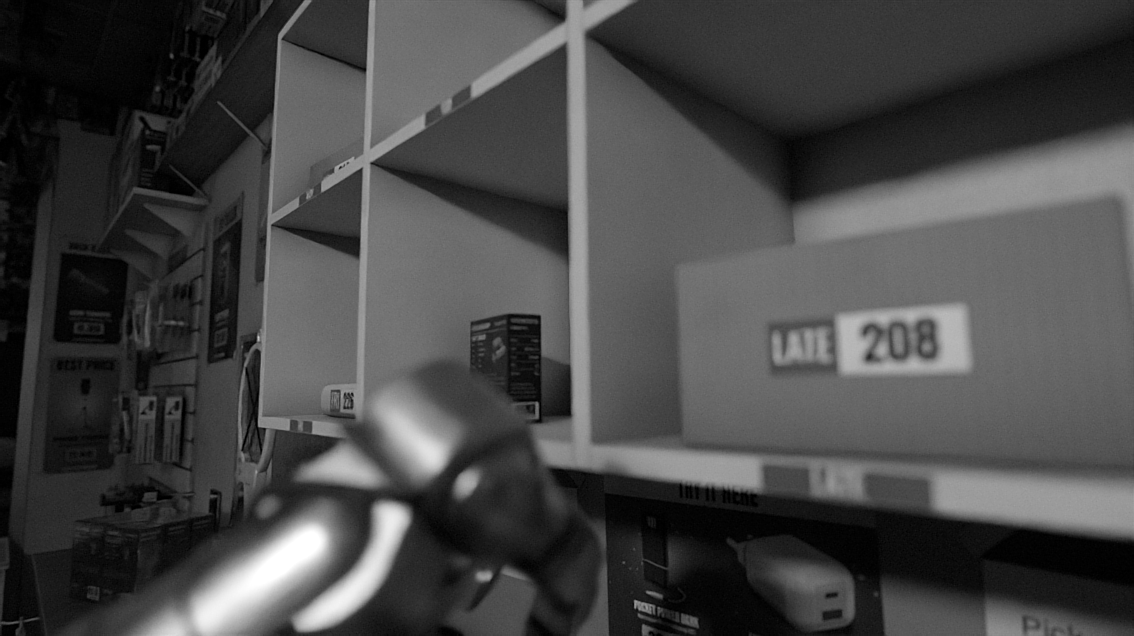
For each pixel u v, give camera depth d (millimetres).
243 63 1518
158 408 2289
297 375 819
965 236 249
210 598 174
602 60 391
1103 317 218
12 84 2814
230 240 2016
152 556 1090
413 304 615
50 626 989
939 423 250
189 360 2269
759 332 305
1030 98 428
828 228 530
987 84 448
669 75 436
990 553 425
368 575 181
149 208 2269
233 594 174
